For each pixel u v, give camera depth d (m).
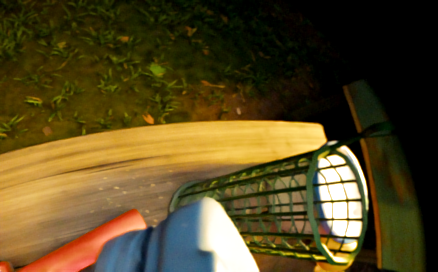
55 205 0.289
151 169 0.297
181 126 0.296
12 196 0.282
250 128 0.307
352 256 0.125
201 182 0.281
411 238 0.423
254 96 1.036
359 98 0.457
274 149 0.315
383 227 0.526
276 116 1.087
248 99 1.059
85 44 0.946
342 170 0.225
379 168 0.485
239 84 1.046
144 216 0.301
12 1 0.870
